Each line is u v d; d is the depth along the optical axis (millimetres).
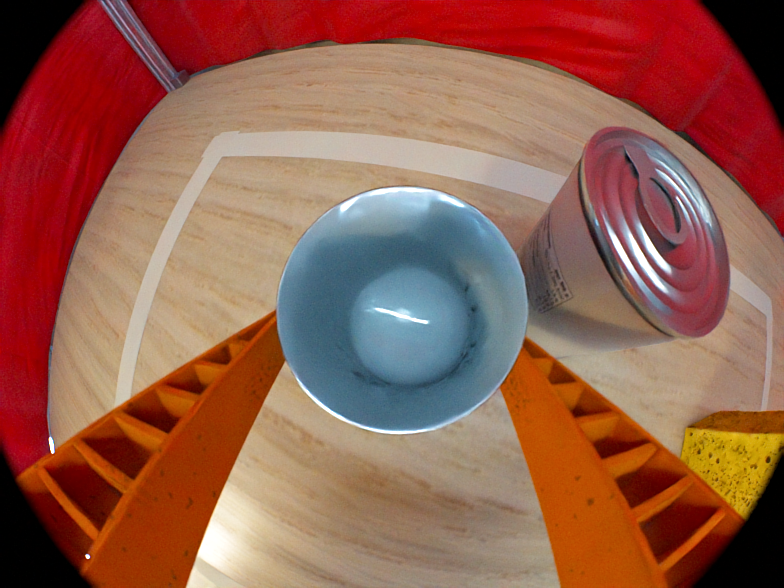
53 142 140
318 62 255
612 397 133
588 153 59
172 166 239
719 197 154
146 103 301
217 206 206
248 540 129
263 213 196
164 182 233
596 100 201
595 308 68
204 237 199
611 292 58
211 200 210
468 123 200
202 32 230
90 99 176
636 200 58
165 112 297
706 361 121
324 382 87
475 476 134
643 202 56
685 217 55
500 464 134
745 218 140
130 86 245
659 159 62
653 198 58
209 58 299
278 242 187
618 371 137
